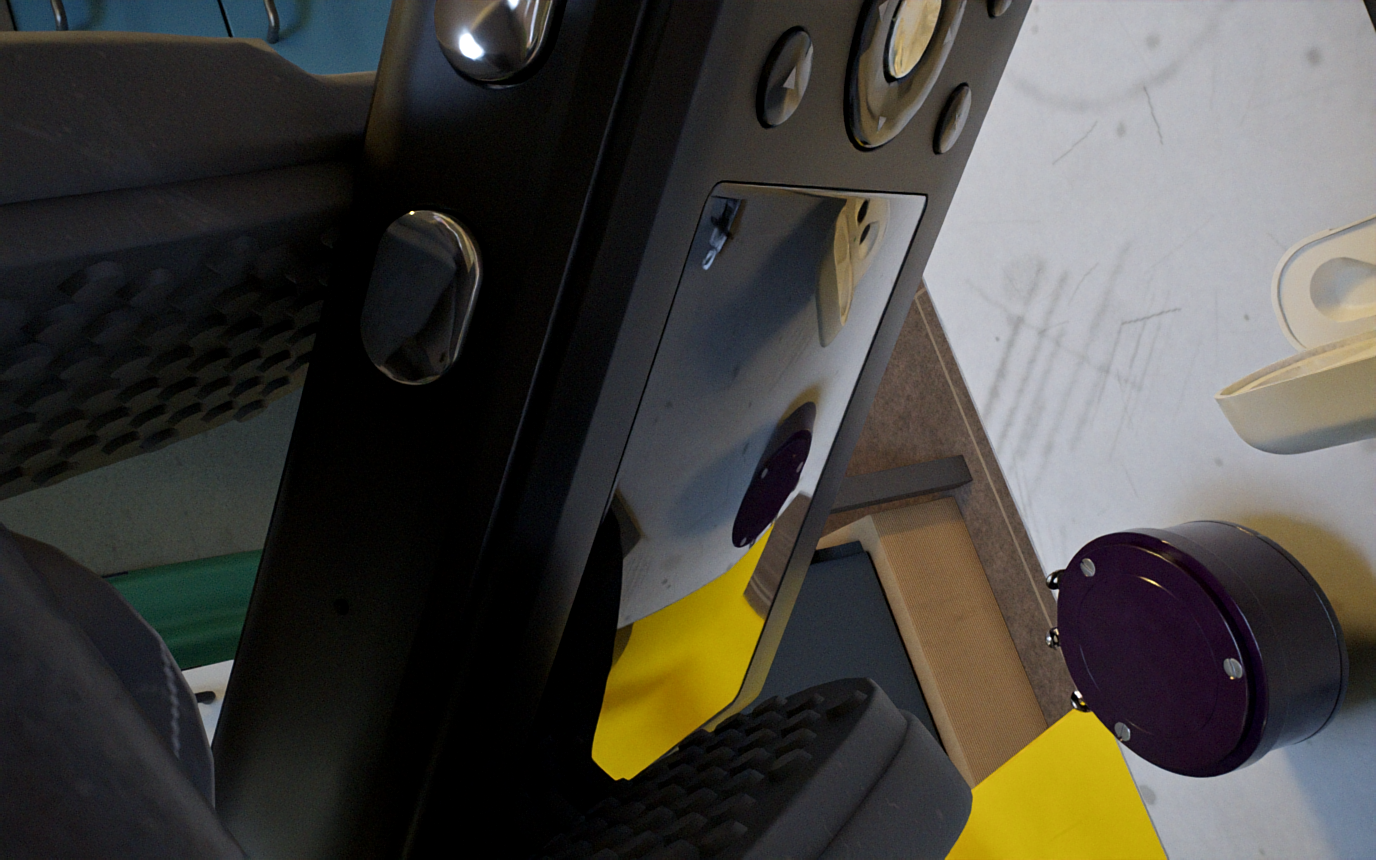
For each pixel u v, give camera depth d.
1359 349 0.191
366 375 0.078
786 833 0.074
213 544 1.916
